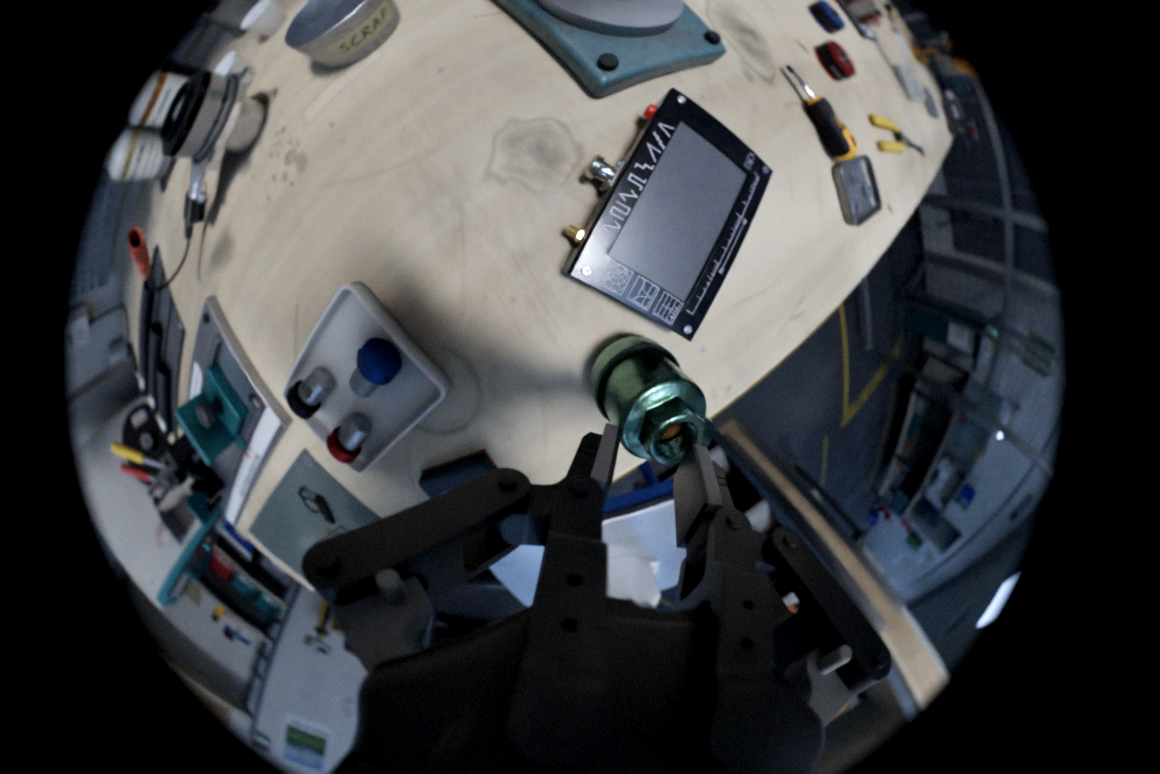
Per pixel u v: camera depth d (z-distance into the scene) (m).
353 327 0.163
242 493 0.196
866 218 0.159
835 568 0.495
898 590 1.844
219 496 0.195
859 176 0.144
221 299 0.132
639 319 0.186
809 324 0.204
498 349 0.183
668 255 0.146
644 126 0.128
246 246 0.125
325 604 0.932
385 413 0.187
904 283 1.246
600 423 0.212
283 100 0.085
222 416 0.141
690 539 0.072
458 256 0.160
